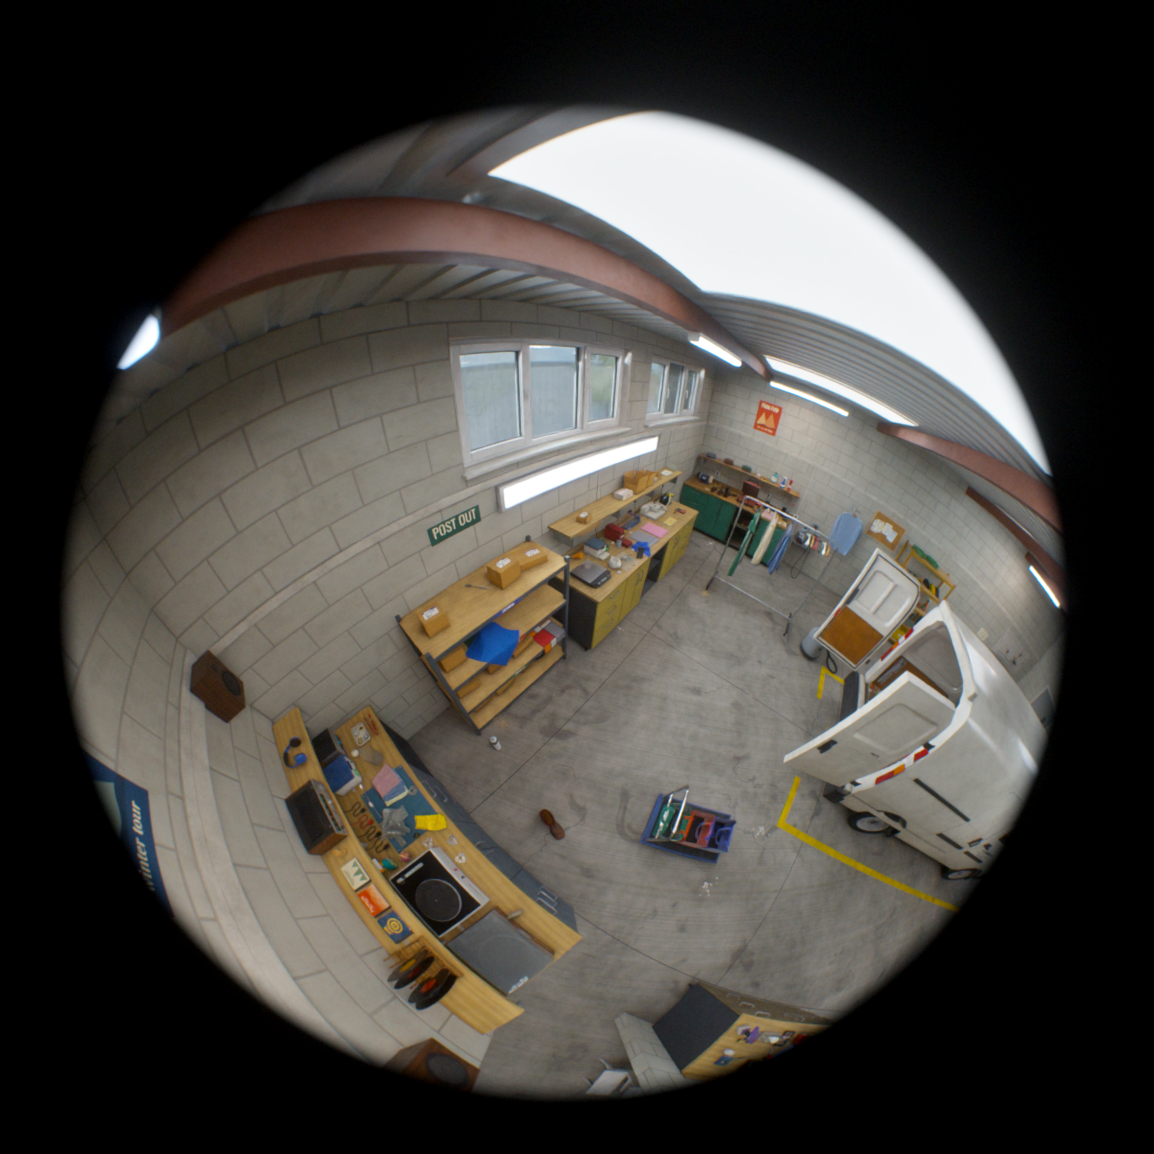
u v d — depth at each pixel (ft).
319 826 2.651
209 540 2.209
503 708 9.011
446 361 3.877
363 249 0.543
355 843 2.849
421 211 0.519
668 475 12.211
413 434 4.316
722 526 15.926
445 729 8.760
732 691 9.750
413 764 7.488
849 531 11.185
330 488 3.650
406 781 5.016
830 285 0.793
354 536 4.435
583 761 8.206
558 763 8.157
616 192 0.572
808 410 9.894
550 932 3.039
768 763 7.618
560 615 10.959
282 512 3.138
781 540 10.591
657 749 8.407
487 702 9.073
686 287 2.354
